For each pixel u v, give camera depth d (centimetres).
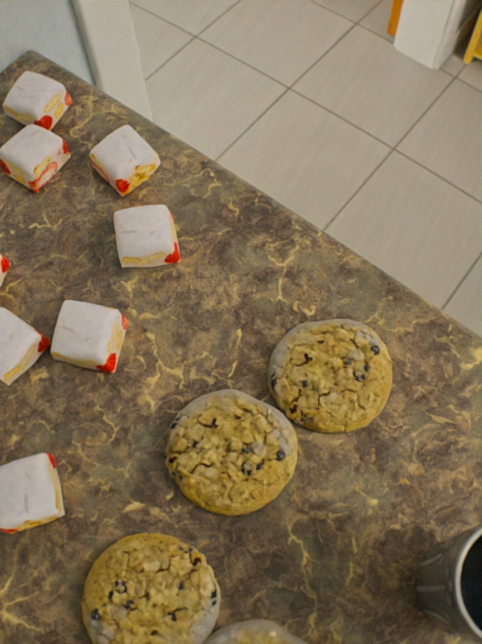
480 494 38.3
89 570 37.2
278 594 36.5
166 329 43.1
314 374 39.7
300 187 156.0
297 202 154.3
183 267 44.8
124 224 43.2
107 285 44.4
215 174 47.8
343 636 35.4
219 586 36.7
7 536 38.0
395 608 35.9
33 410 41.1
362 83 168.8
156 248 42.8
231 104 166.8
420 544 37.3
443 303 143.2
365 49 173.8
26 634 35.8
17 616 36.2
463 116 164.0
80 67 61.4
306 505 38.4
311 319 43.1
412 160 158.8
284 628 35.7
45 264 45.2
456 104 165.6
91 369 42.1
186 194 47.2
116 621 34.5
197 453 38.3
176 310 43.6
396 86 168.3
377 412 39.7
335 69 171.0
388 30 173.2
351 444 39.8
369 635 35.4
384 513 38.1
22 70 52.7
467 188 155.1
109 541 37.8
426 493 38.5
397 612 35.8
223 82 169.9
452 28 157.7
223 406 39.4
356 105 165.8
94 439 40.3
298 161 159.0
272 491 37.8
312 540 37.6
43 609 36.3
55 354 40.6
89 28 57.0
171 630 34.4
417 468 39.1
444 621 30.8
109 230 46.2
